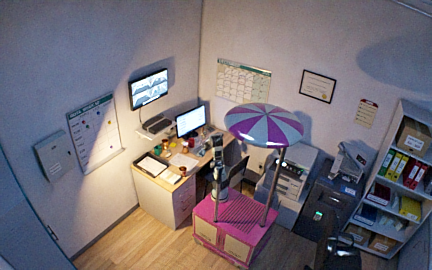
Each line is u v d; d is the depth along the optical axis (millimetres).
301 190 2671
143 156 2916
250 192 3627
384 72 2069
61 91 1731
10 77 1257
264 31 2596
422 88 1875
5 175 1013
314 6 2167
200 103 3578
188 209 3047
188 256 2676
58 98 1727
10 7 1018
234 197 2703
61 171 1868
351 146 2487
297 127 1773
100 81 2061
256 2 2473
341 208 2498
